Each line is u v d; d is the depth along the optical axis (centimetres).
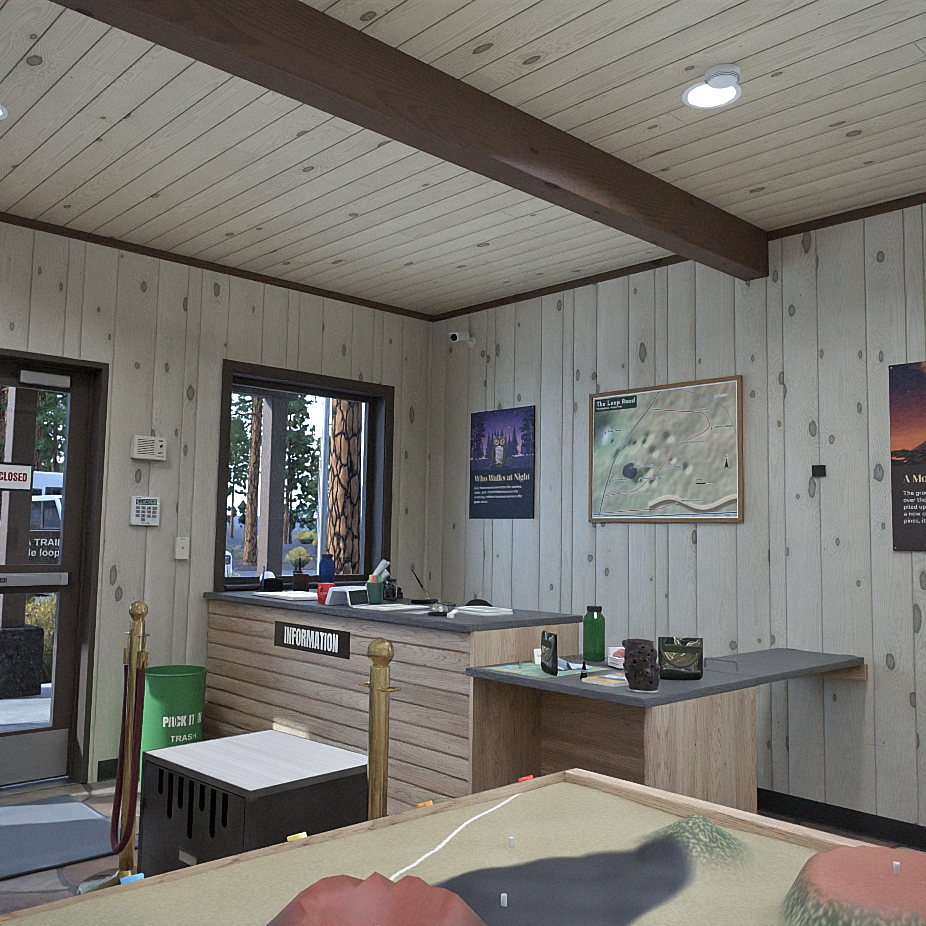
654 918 98.0
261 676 444.5
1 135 343.9
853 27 261.7
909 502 378.6
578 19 260.1
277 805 228.4
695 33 266.3
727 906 102.2
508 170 314.2
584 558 504.7
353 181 383.4
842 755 392.7
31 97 313.2
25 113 326.0
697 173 368.8
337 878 68.7
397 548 583.9
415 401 600.9
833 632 399.4
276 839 227.7
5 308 427.1
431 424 608.6
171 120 329.8
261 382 534.8
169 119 328.0
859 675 387.4
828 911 90.6
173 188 394.2
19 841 357.1
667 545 465.6
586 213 354.6
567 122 324.9
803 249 422.7
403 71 279.1
